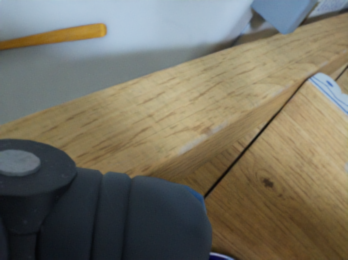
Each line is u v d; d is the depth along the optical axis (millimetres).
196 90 294
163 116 257
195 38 423
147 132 241
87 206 83
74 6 470
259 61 376
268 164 449
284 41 441
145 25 442
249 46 387
